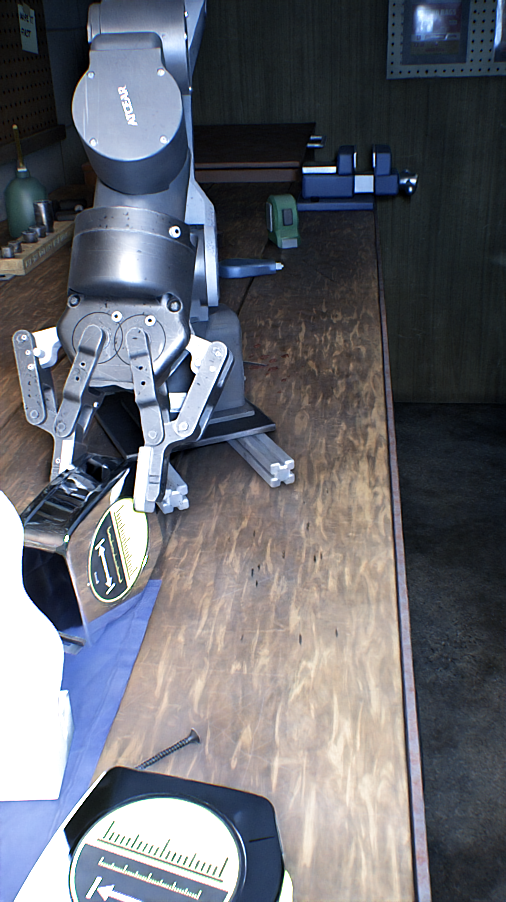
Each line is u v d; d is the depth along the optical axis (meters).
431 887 1.361
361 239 1.403
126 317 0.517
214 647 0.505
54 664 0.391
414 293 2.877
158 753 0.427
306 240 1.410
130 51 0.457
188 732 0.446
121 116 0.454
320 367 0.901
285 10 2.542
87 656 0.499
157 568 0.580
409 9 2.418
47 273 1.279
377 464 0.703
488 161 2.667
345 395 0.832
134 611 0.535
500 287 2.836
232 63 2.623
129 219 0.495
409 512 2.382
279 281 1.198
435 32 2.429
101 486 0.489
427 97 2.605
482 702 1.720
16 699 0.406
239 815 0.343
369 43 2.557
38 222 1.415
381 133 2.665
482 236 2.770
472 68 2.535
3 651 0.384
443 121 2.630
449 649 1.866
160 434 0.505
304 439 0.749
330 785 0.412
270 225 1.384
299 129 2.479
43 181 1.871
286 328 1.017
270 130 2.482
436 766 1.578
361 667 0.486
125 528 0.512
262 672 0.485
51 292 1.188
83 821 0.341
